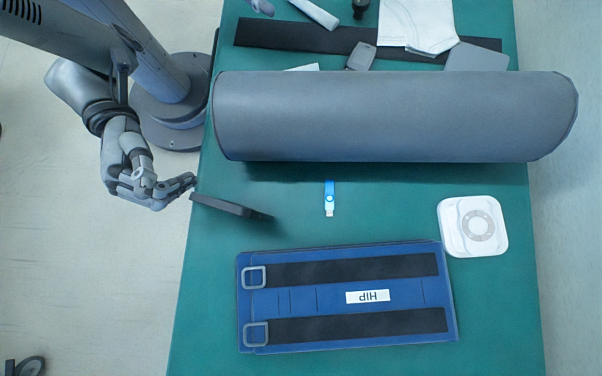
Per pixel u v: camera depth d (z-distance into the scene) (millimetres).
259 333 377
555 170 495
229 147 353
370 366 397
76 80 326
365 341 373
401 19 500
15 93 1204
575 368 434
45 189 1116
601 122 418
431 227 435
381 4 508
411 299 383
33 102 1194
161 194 298
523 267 421
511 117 319
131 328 1006
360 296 384
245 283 406
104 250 1064
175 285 1034
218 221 442
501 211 428
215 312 415
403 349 401
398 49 495
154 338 998
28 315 1021
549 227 500
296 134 334
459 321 407
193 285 424
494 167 453
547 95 316
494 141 336
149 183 270
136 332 1003
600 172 415
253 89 324
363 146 347
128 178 283
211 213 445
